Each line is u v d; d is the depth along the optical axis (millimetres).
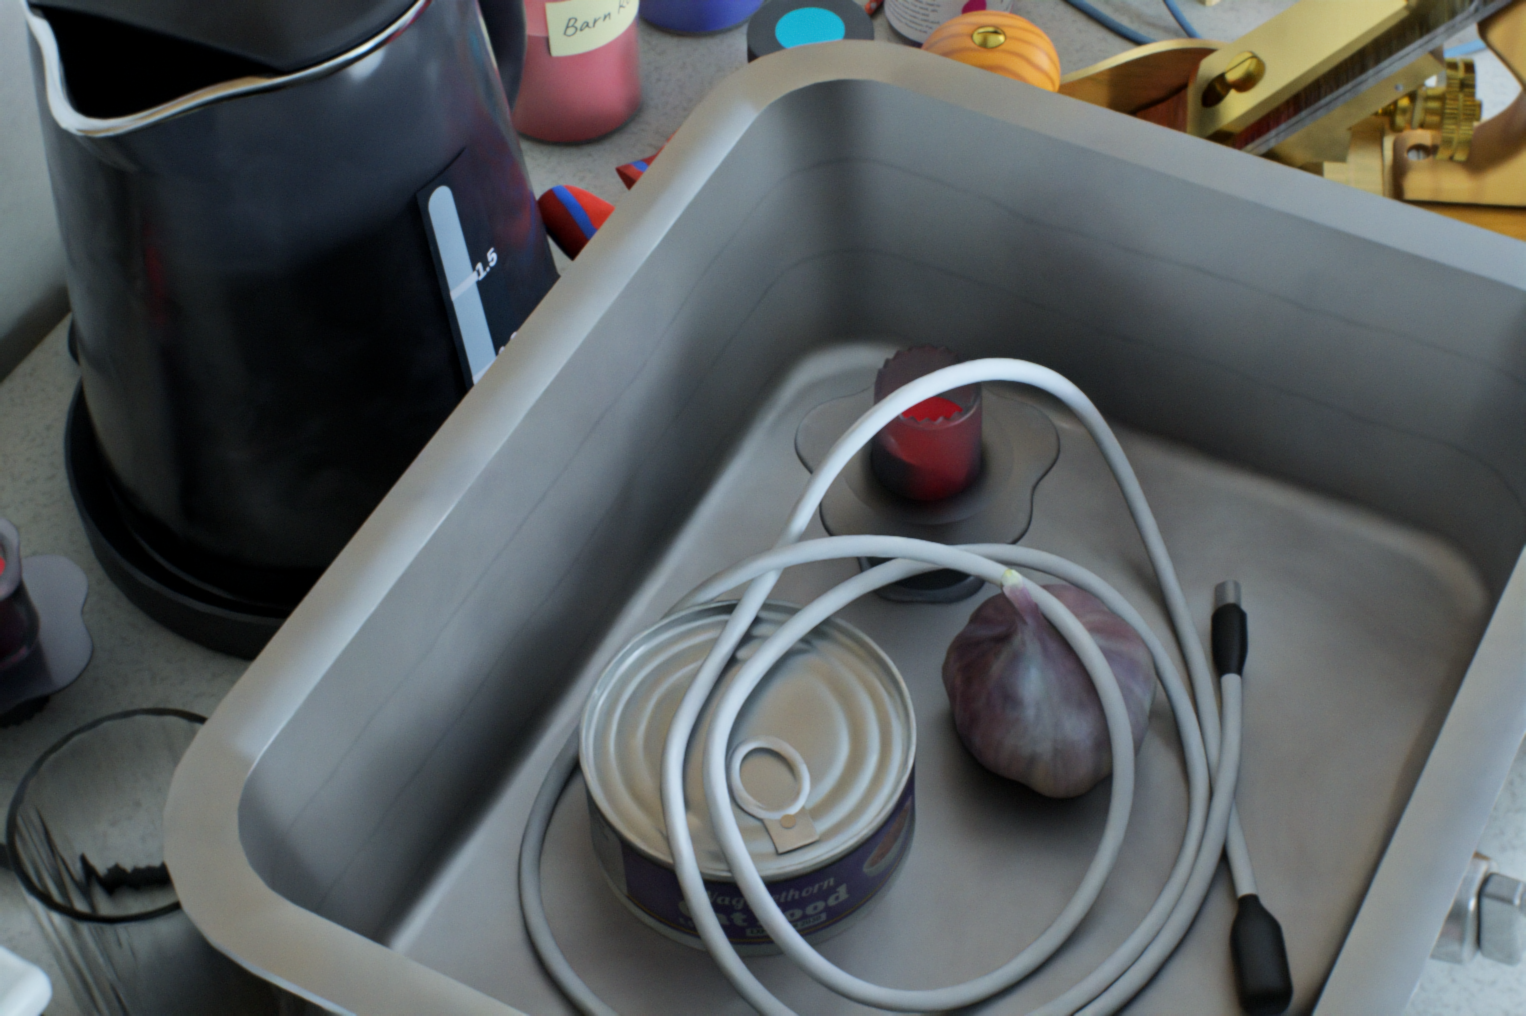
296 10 713
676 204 720
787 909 670
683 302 735
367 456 802
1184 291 745
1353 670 735
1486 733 603
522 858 700
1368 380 734
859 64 754
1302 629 745
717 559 768
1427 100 926
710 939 649
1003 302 781
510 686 710
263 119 717
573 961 686
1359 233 704
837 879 669
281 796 624
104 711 843
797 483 785
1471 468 735
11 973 588
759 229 765
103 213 749
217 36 712
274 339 766
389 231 756
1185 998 673
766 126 748
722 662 696
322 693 627
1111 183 733
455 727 690
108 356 799
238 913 584
